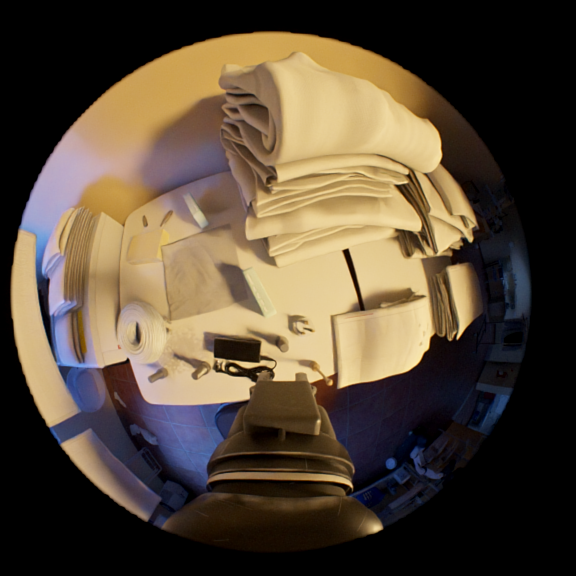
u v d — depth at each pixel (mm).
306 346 344
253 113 95
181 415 929
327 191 203
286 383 74
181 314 342
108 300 316
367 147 93
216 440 906
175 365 323
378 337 304
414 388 1005
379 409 978
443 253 376
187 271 356
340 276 370
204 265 359
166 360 324
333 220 238
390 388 1012
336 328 344
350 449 902
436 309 361
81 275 223
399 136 69
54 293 126
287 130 73
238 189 401
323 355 341
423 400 973
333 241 327
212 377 325
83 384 418
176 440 869
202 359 331
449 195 164
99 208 279
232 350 309
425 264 392
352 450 899
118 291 371
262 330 346
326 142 88
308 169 144
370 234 338
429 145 59
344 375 327
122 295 343
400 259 387
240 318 349
